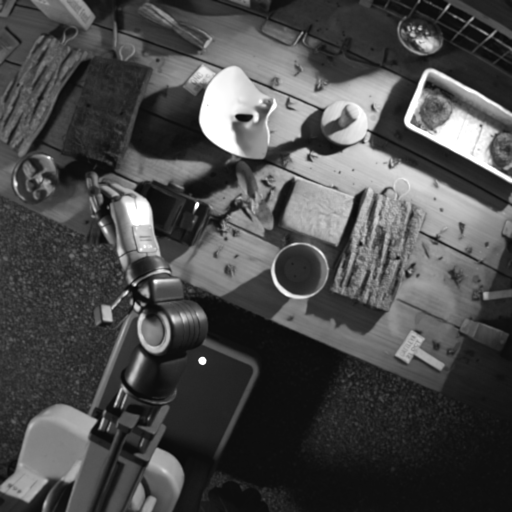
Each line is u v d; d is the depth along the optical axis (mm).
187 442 1538
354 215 897
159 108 904
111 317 576
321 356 1774
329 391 1777
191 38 874
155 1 895
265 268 911
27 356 1818
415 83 892
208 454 1537
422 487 1784
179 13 894
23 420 1831
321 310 910
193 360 1524
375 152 893
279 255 855
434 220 895
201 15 893
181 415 1534
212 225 911
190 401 1530
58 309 1803
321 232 890
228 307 1777
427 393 1765
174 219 820
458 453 1772
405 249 878
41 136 916
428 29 801
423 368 908
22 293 1806
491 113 873
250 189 866
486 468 1770
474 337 868
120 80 883
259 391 1788
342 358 1771
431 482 1781
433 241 897
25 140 896
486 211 890
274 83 892
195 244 863
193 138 903
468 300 900
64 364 1813
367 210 881
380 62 884
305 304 911
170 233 823
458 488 1779
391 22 879
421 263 900
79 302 1798
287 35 889
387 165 893
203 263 915
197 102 901
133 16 898
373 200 880
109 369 1537
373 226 876
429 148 889
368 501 1794
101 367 1807
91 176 628
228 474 1809
